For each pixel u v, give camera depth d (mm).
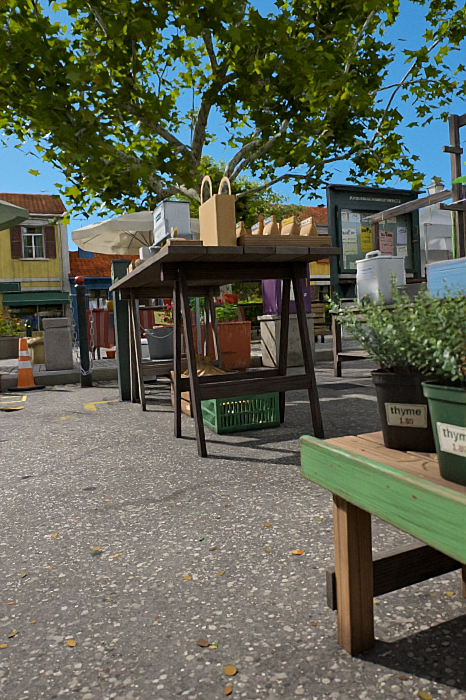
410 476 495
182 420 2454
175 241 1686
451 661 641
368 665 645
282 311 2156
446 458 503
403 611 763
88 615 797
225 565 948
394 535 1036
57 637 740
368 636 676
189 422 2394
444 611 754
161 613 795
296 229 1883
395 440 638
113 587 884
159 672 654
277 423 2183
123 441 2056
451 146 2854
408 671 628
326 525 1110
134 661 679
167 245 1727
